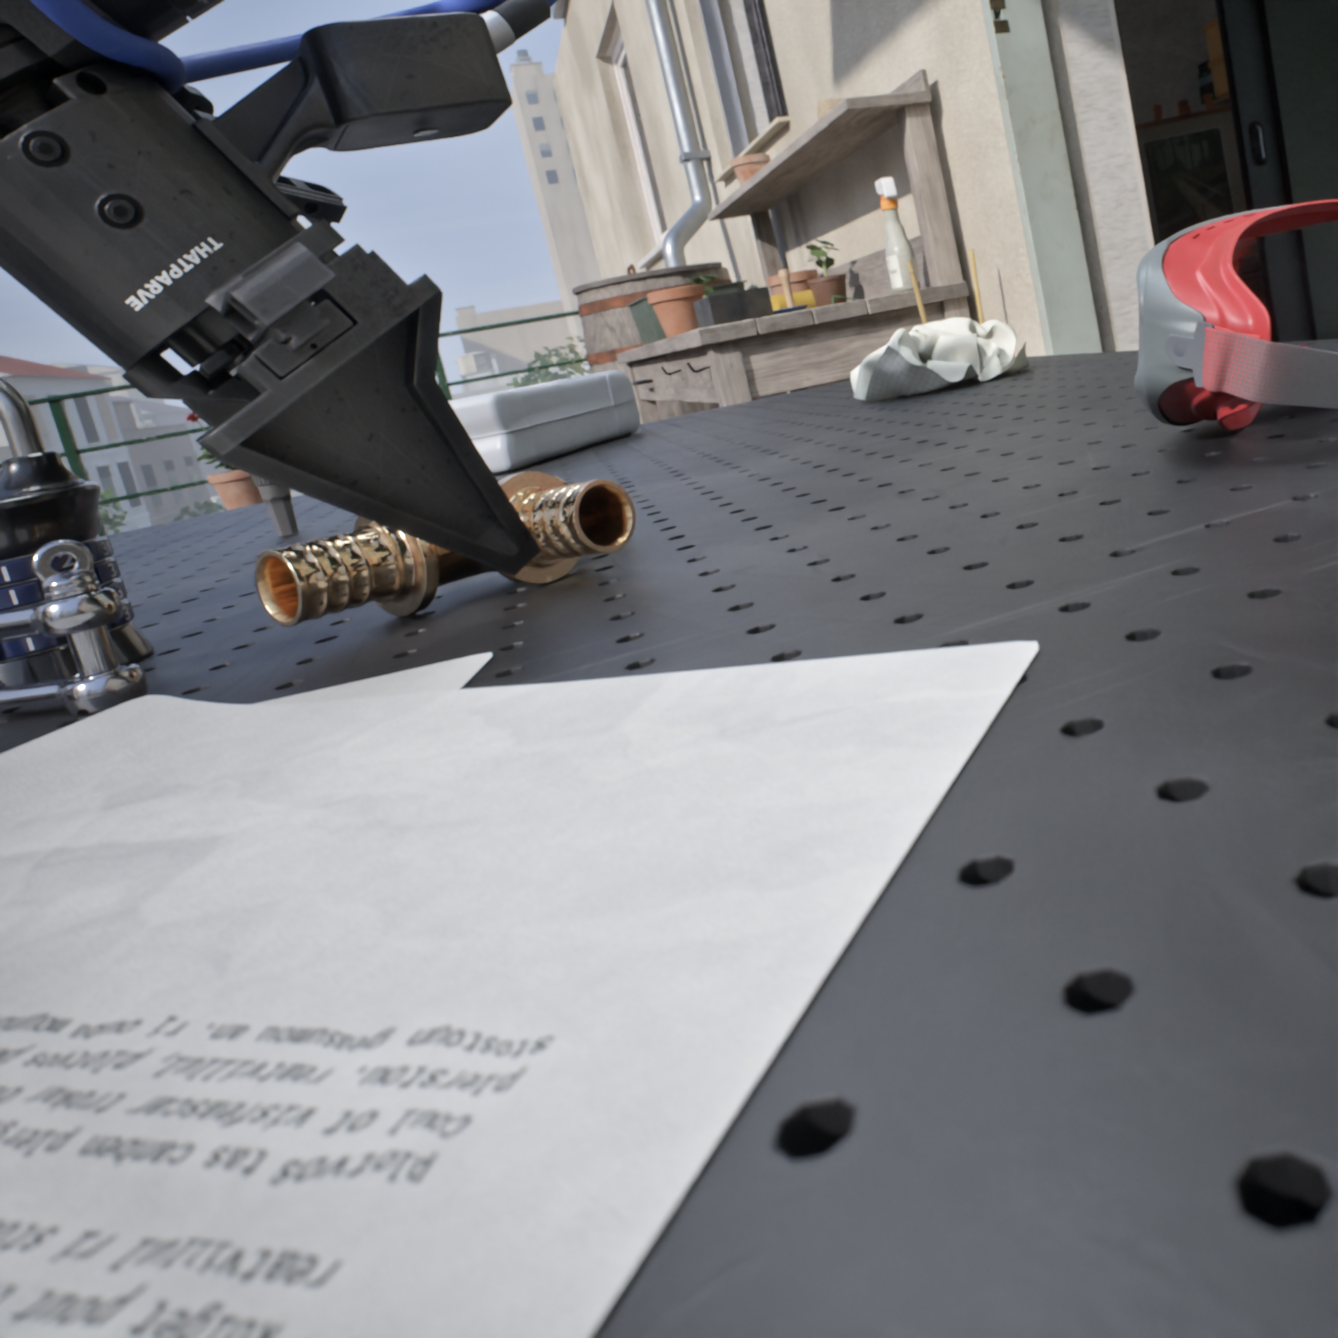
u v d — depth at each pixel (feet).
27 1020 0.394
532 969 0.368
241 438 0.768
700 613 0.836
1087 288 6.240
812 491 1.365
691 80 12.591
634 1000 0.339
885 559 0.902
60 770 0.697
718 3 12.173
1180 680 0.520
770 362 6.371
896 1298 0.221
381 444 0.904
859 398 2.666
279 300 0.736
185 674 0.969
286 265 0.741
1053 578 0.745
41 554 0.861
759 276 11.926
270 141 0.956
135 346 0.866
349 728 0.686
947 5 6.303
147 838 0.556
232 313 0.872
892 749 0.498
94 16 0.798
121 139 0.833
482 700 0.699
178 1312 0.249
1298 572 0.654
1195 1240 0.221
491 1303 0.236
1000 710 0.525
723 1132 0.275
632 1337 0.223
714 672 0.669
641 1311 0.229
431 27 0.971
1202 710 0.481
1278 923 0.320
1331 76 11.558
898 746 0.500
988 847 0.396
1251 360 0.986
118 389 10.826
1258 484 0.919
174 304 0.856
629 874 0.424
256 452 0.797
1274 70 11.227
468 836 0.489
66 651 1.018
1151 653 0.564
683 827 0.457
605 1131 0.283
